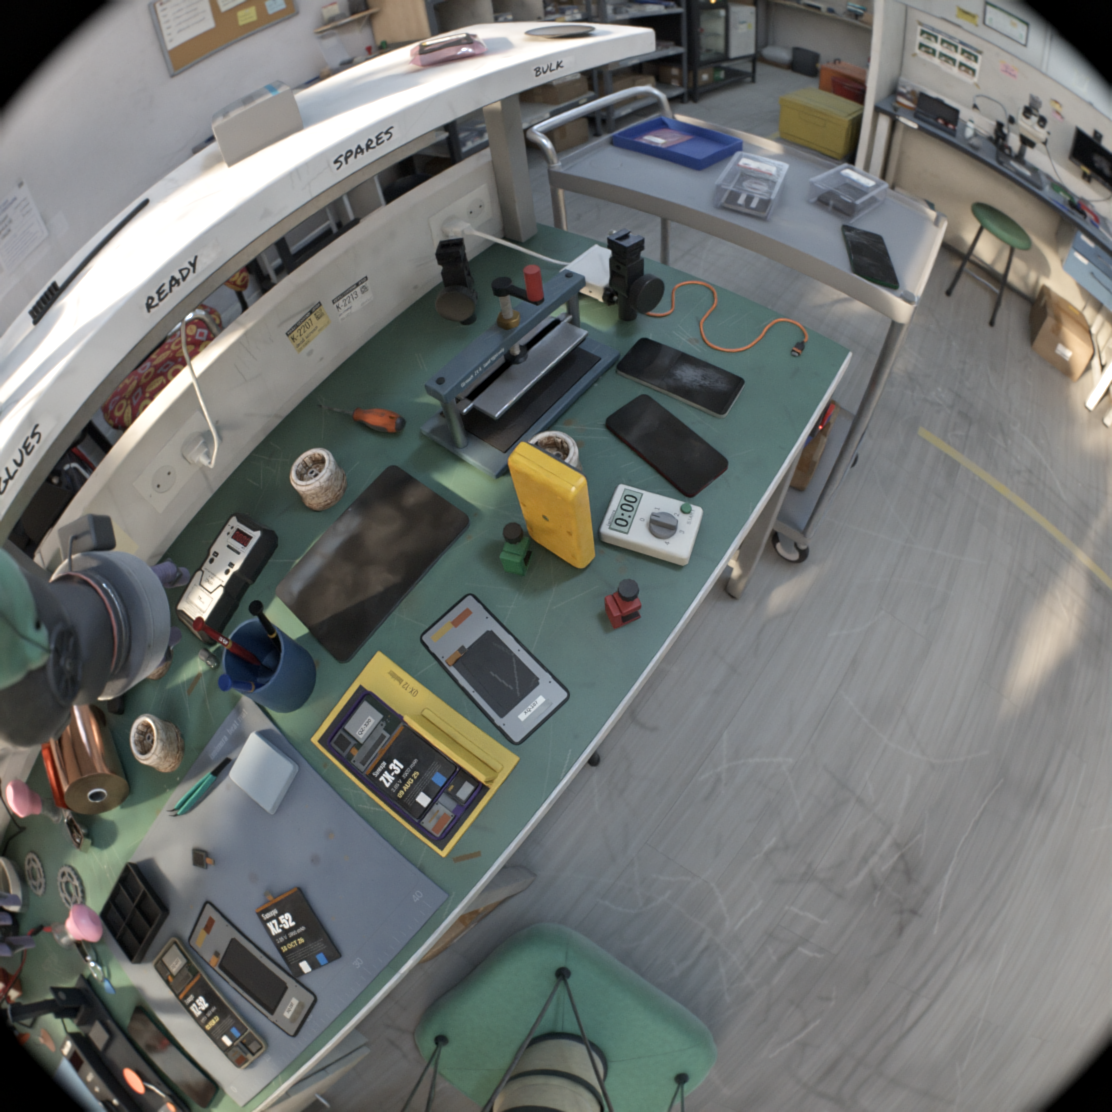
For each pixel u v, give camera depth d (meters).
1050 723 1.115
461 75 0.369
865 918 0.998
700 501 0.616
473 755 0.511
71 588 0.206
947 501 1.443
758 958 0.996
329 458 0.627
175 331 1.130
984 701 1.181
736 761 1.207
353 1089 0.865
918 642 1.276
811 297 1.853
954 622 1.285
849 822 1.110
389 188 2.039
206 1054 0.353
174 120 1.170
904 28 1.167
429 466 0.666
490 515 0.629
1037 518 1.389
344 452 0.689
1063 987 0.716
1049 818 0.997
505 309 0.577
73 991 0.337
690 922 1.055
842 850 1.083
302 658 0.537
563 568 0.595
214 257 0.299
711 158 0.870
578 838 1.163
